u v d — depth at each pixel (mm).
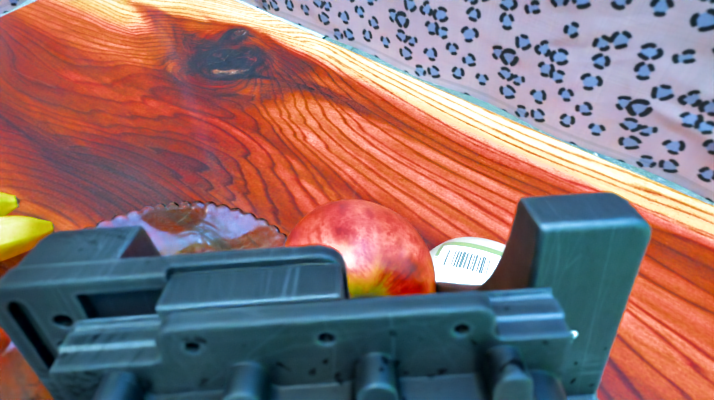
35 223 380
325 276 75
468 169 457
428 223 418
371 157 470
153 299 82
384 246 165
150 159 477
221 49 594
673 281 377
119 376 71
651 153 434
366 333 68
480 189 441
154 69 571
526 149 471
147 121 513
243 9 652
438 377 74
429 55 516
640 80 393
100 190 453
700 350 342
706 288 372
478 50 478
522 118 496
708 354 340
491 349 70
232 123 507
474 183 446
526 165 458
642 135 427
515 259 95
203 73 564
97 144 492
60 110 528
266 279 75
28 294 77
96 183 458
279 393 73
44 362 87
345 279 80
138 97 539
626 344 346
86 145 492
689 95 381
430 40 502
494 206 428
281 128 500
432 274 177
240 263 77
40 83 559
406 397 71
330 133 494
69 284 76
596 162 458
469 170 456
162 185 454
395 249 167
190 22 635
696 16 340
